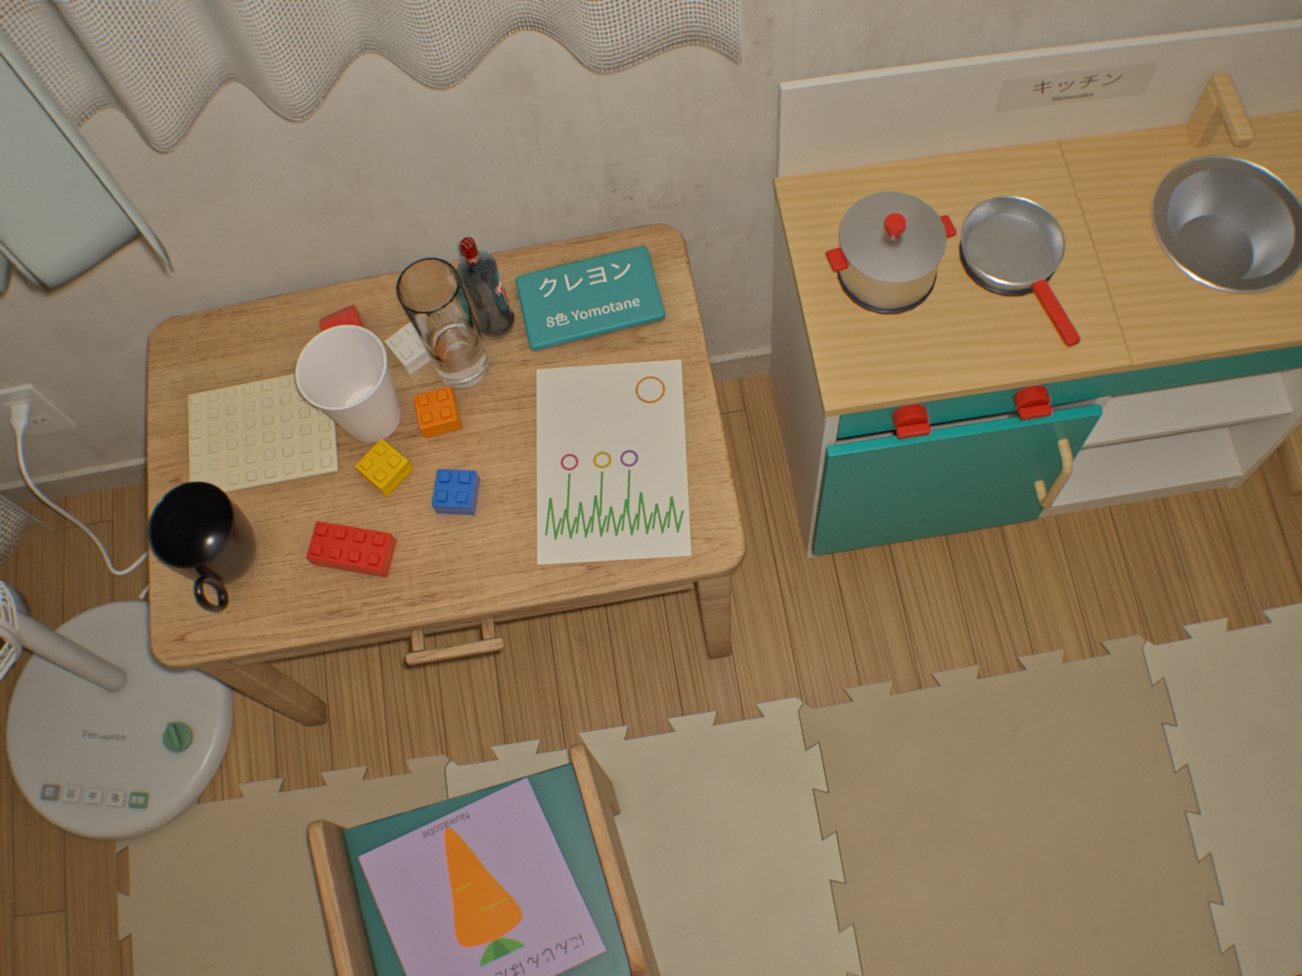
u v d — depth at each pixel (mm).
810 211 1247
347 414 1169
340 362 1222
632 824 1512
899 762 1516
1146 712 1514
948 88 1161
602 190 1280
